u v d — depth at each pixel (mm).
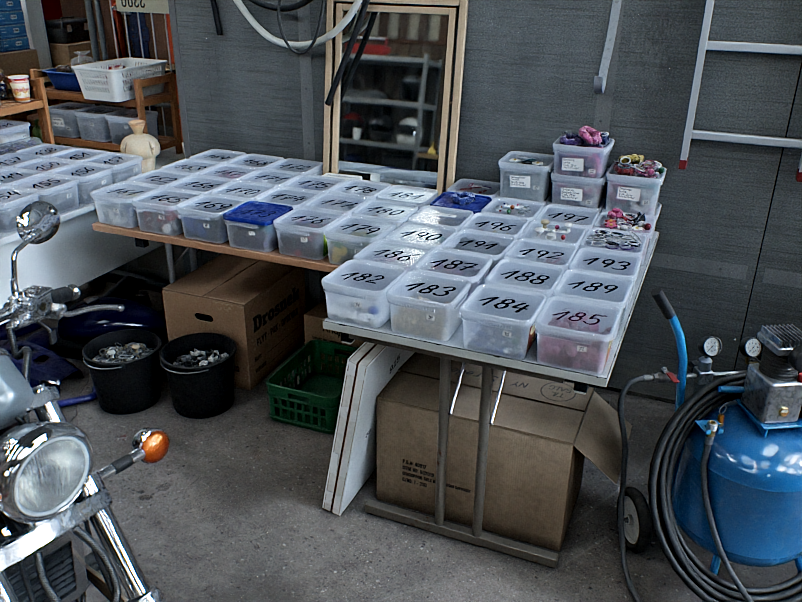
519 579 2286
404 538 2439
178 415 3063
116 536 1413
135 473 2723
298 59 3245
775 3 2501
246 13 3201
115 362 3009
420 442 2440
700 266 2920
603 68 2771
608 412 2465
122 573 1411
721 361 3031
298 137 3391
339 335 3282
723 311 2952
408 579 2280
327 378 3330
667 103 2745
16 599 1259
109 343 3174
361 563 2337
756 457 1973
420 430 2421
